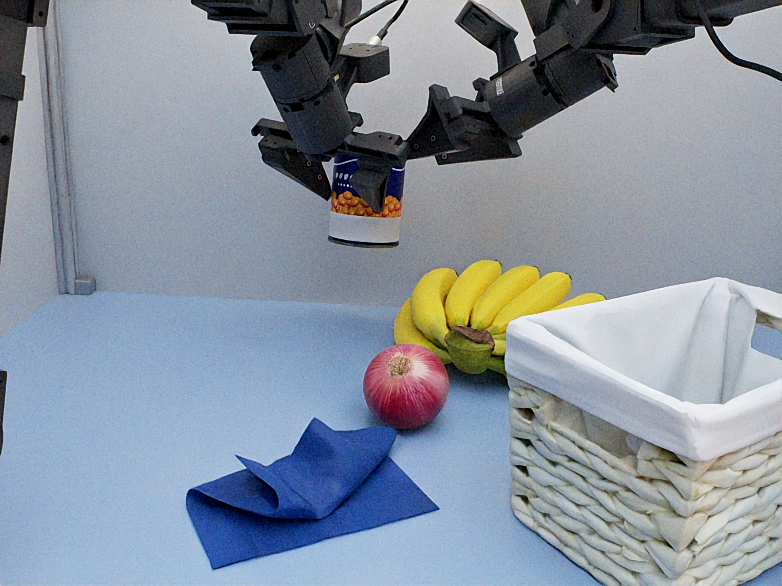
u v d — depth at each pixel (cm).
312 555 48.6
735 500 43.7
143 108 87.3
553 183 87.9
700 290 59.0
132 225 91.7
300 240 91.4
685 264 90.2
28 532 49.2
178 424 63.8
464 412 68.2
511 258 90.9
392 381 61.9
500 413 68.3
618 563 45.2
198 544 49.0
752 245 89.1
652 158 86.5
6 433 60.9
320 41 68.5
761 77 83.1
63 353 76.3
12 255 81.3
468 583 46.7
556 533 49.6
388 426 65.2
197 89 86.3
